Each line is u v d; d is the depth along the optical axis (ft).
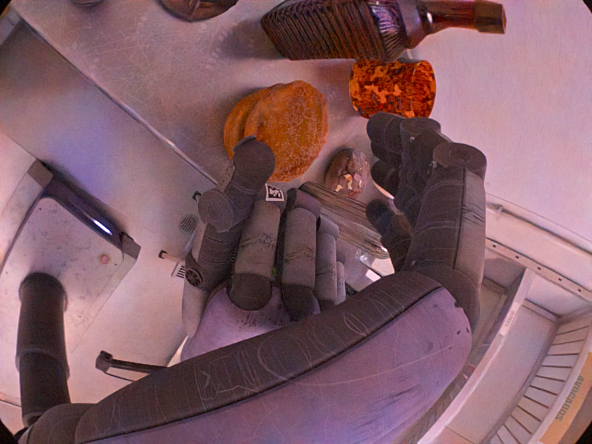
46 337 1.350
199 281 0.627
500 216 1.985
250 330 0.580
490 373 2.912
